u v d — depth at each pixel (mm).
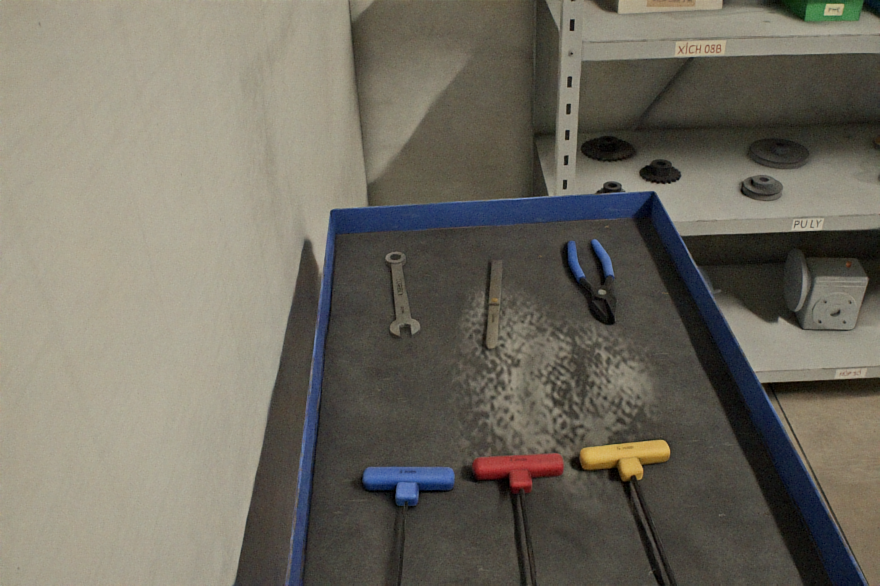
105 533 461
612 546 709
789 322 1998
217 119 730
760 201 1690
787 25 1478
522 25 1867
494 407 857
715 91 1960
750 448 795
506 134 2015
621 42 1437
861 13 1527
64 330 423
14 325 373
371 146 2027
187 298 629
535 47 1847
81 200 449
